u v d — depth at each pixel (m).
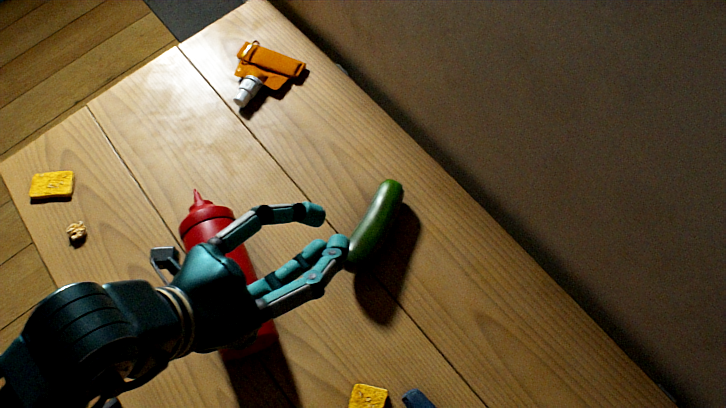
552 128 0.610
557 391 0.688
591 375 0.691
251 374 0.744
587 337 0.714
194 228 0.769
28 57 2.147
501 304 0.749
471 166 0.816
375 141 0.888
